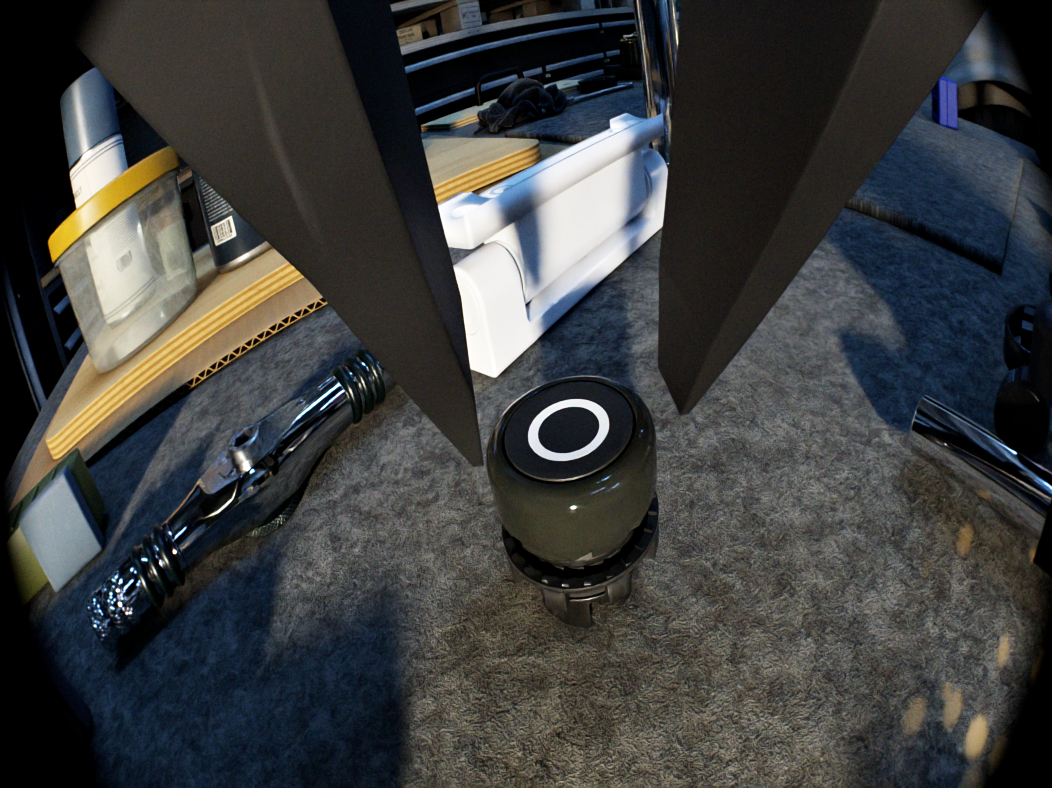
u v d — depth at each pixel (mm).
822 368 134
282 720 84
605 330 173
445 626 98
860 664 70
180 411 202
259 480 122
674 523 107
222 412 190
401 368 53
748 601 88
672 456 122
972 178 238
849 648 73
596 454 79
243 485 119
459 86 1823
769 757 65
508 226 162
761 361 143
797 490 104
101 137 278
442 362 54
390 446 148
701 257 65
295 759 77
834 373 131
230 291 269
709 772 66
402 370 53
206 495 114
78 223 187
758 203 52
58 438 192
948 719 54
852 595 81
